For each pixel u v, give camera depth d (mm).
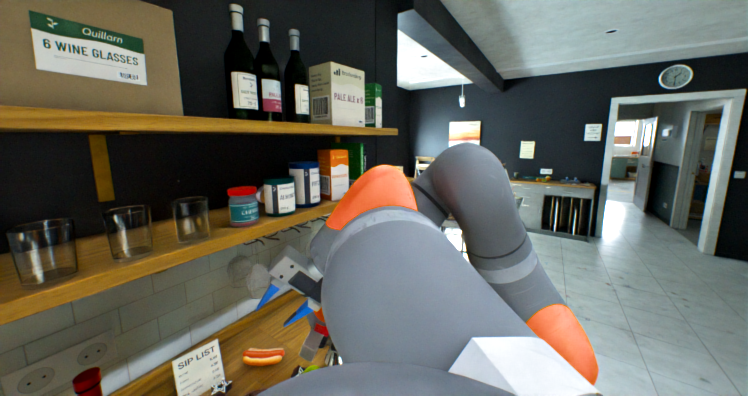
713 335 2172
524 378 112
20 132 544
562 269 3267
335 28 1280
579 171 4344
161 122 508
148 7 496
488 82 3905
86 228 634
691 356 1964
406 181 418
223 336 913
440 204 565
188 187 808
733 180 3460
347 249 212
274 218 769
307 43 1145
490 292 178
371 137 1609
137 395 725
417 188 566
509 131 4841
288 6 1051
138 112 498
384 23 1622
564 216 4523
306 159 1192
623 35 2739
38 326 580
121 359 702
